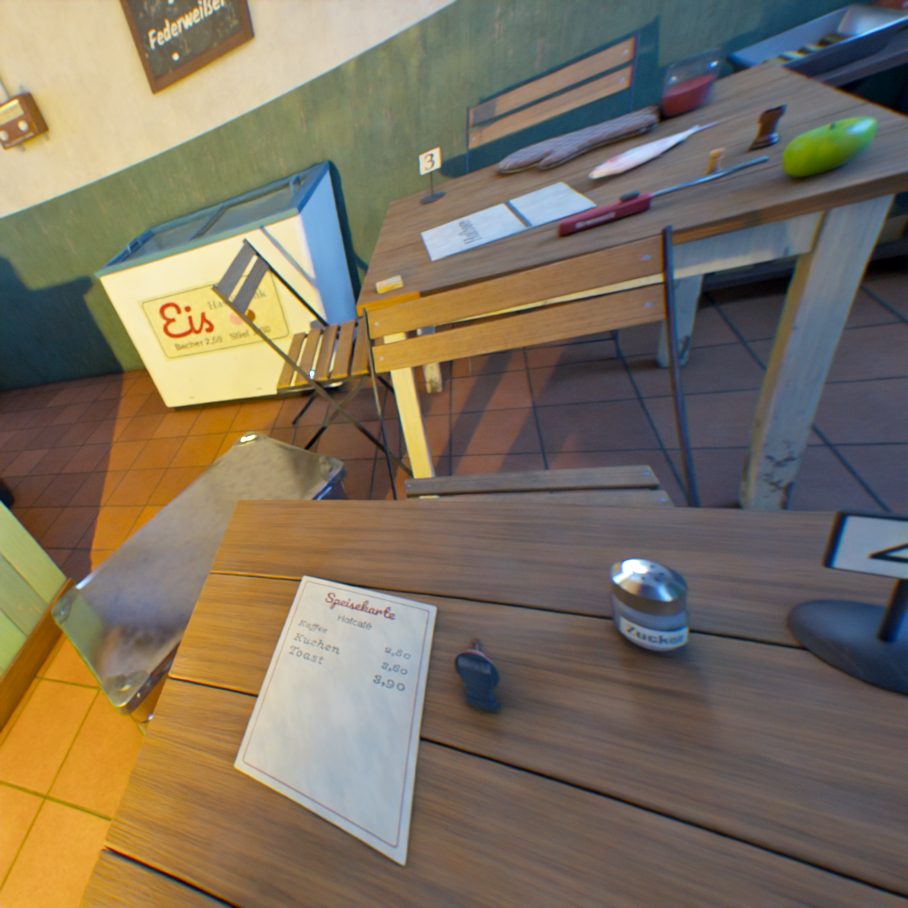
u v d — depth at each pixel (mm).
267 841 446
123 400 3122
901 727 399
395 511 657
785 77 1259
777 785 390
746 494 1274
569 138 1428
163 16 2157
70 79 2442
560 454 1586
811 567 480
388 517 653
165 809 492
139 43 2237
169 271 2161
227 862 447
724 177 1028
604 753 421
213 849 457
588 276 835
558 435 1646
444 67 1979
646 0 1778
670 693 437
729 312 1838
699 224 941
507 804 414
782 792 388
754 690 428
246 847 449
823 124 1045
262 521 729
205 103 2296
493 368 2023
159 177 2558
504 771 428
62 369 3718
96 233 2884
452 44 1940
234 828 461
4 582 1575
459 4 1882
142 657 1114
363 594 577
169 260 2128
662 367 1736
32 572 1663
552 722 442
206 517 1395
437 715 468
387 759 455
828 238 950
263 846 445
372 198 2294
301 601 598
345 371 1551
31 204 2921
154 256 2141
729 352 1700
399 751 456
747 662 441
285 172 2345
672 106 1320
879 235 1709
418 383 2119
